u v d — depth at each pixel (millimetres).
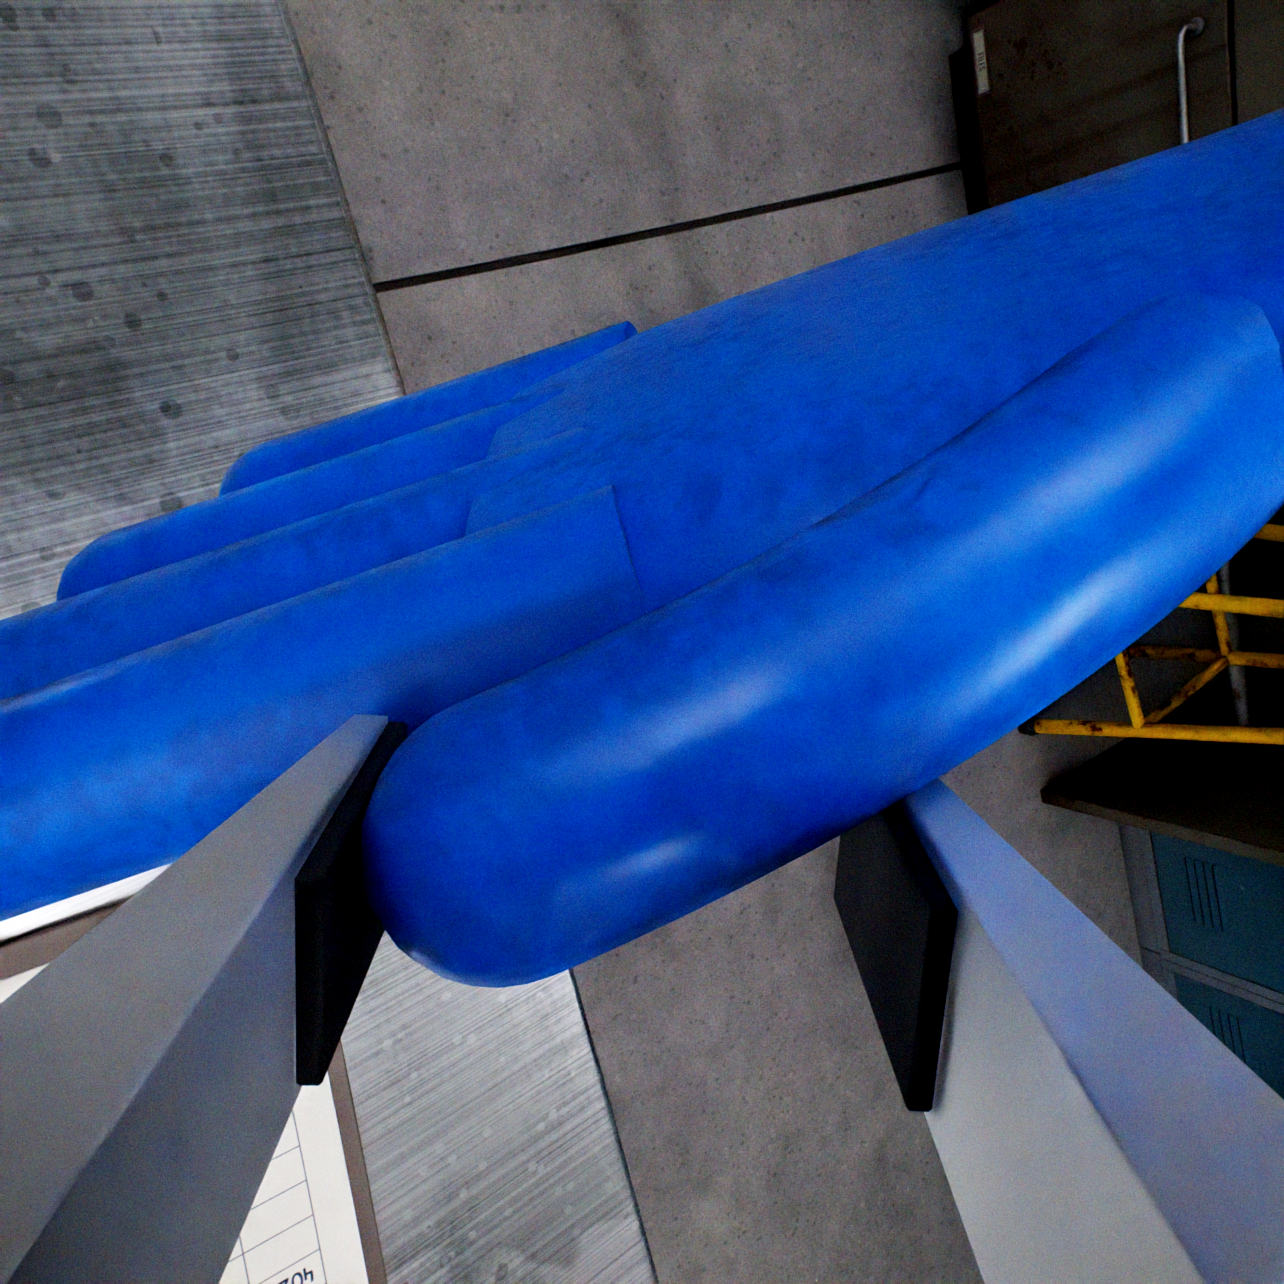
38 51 342
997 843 92
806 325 144
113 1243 57
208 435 374
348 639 117
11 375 344
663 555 115
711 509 116
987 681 91
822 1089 1781
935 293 138
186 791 119
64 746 119
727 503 116
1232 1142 60
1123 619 97
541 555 116
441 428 168
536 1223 471
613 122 1429
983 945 79
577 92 1398
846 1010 1796
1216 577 1855
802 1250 1784
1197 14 1378
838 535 94
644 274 1472
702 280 1523
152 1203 61
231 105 370
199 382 371
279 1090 83
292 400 387
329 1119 413
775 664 87
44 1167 53
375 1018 424
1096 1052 66
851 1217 1837
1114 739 2112
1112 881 2144
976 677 90
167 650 124
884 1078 1855
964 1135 81
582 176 1411
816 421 120
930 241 155
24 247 343
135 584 151
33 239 344
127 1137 57
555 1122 472
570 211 1407
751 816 86
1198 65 1393
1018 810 1983
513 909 84
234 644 120
